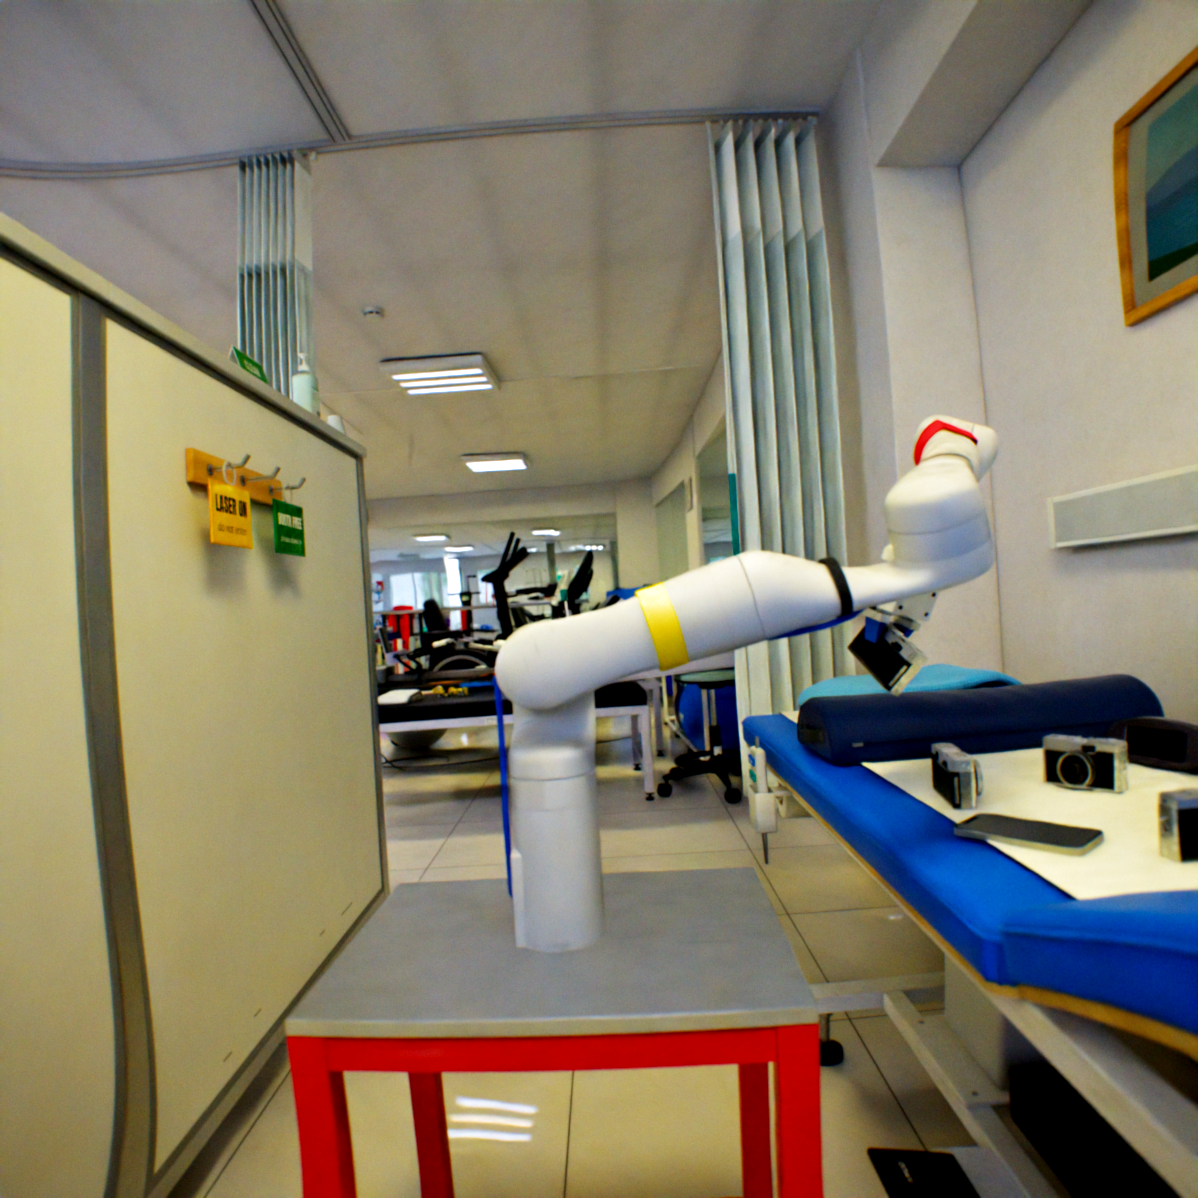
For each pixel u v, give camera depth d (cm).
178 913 119.5
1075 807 92.0
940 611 211.5
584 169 275.0
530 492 1002.1
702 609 75.2
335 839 192.6
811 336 236.3
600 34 203.7
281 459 174.0
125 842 106.9
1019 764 116.9
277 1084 151.6
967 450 89.3
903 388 211.8
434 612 659.4
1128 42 147.8
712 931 80.5
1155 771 104.7
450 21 194.5
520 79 221.4
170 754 121.9
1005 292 194.7
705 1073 150.7
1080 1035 57.5
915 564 75.3
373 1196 119.8
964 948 68.8
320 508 196.6
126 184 255.2
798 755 136.4
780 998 65.8
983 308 207.4
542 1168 125.0
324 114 226.6
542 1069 65.1
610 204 301.7
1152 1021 44.4
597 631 76.5
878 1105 135.1
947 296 211.7
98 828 101.2
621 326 437.7
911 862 82.3
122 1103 101.8
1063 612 180.4
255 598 156.9
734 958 74.0
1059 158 165.0
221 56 200.8
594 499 996.0
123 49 199.8
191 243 302.1
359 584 223.8
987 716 127.6
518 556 576.7
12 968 85.3
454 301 387.8
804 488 245.5
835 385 236.1
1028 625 196.9
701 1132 132.2
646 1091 145.9
